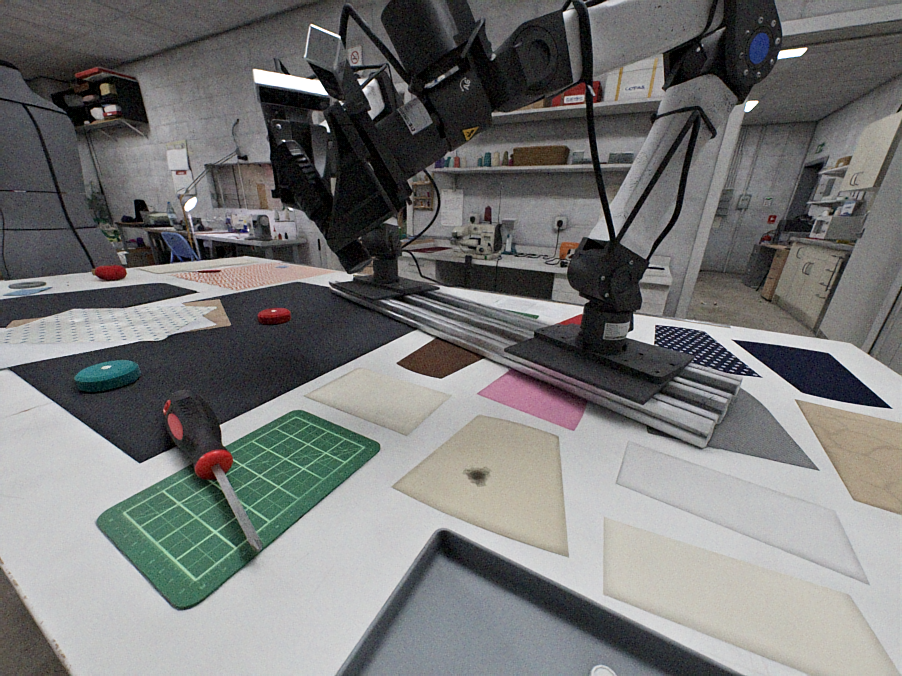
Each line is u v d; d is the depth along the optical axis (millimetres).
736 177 6960
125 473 306
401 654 186
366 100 322
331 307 813
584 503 290
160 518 260
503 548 249
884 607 219
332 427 373
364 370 509
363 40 2956
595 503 290
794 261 4448
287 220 3787
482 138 2733
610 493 301
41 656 904
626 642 191
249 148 3998
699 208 2228
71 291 881
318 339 619
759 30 354
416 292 838
